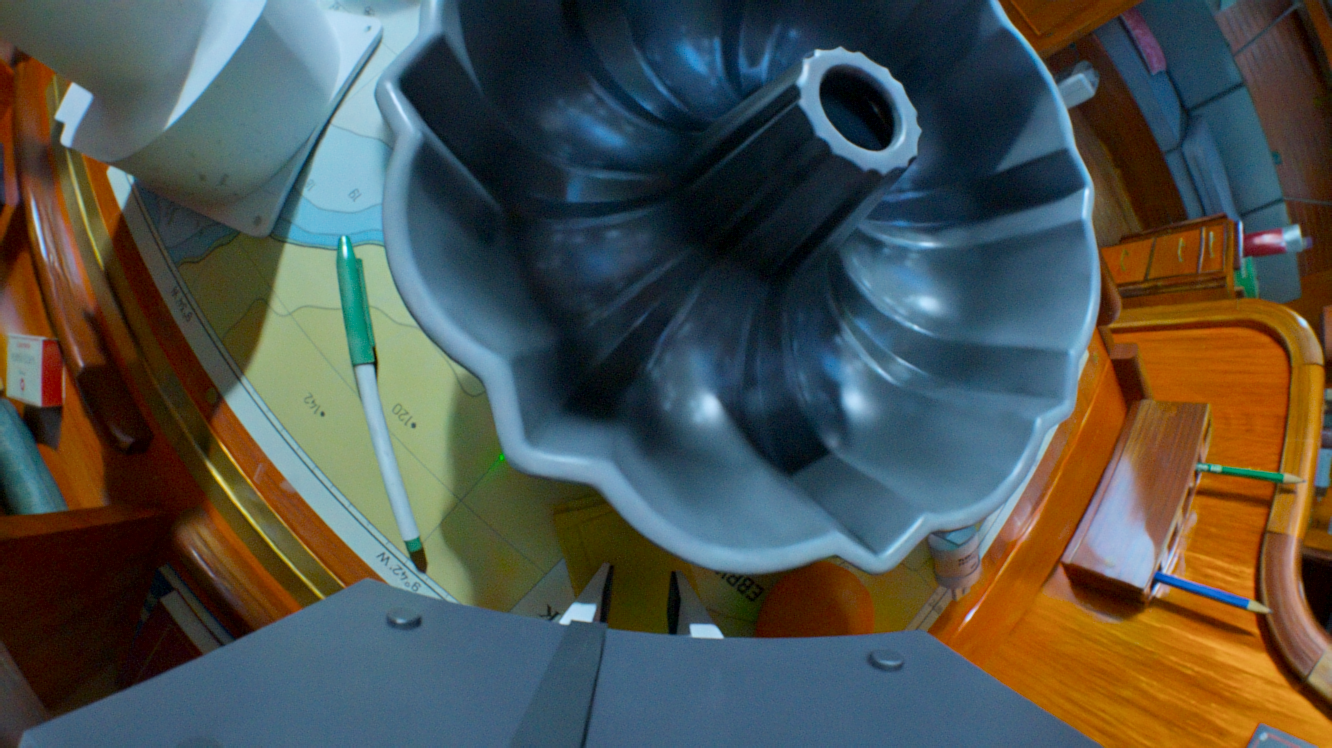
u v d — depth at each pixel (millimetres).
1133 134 1277
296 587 165
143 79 74
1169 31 967
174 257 151
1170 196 1282
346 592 63
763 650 68
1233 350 196
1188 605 140
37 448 112
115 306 138
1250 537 120
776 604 183
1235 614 104
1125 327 329
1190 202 1180
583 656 58
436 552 181
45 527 61
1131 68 1056
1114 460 245
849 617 165
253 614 140
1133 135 1280
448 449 183
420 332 181
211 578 133
